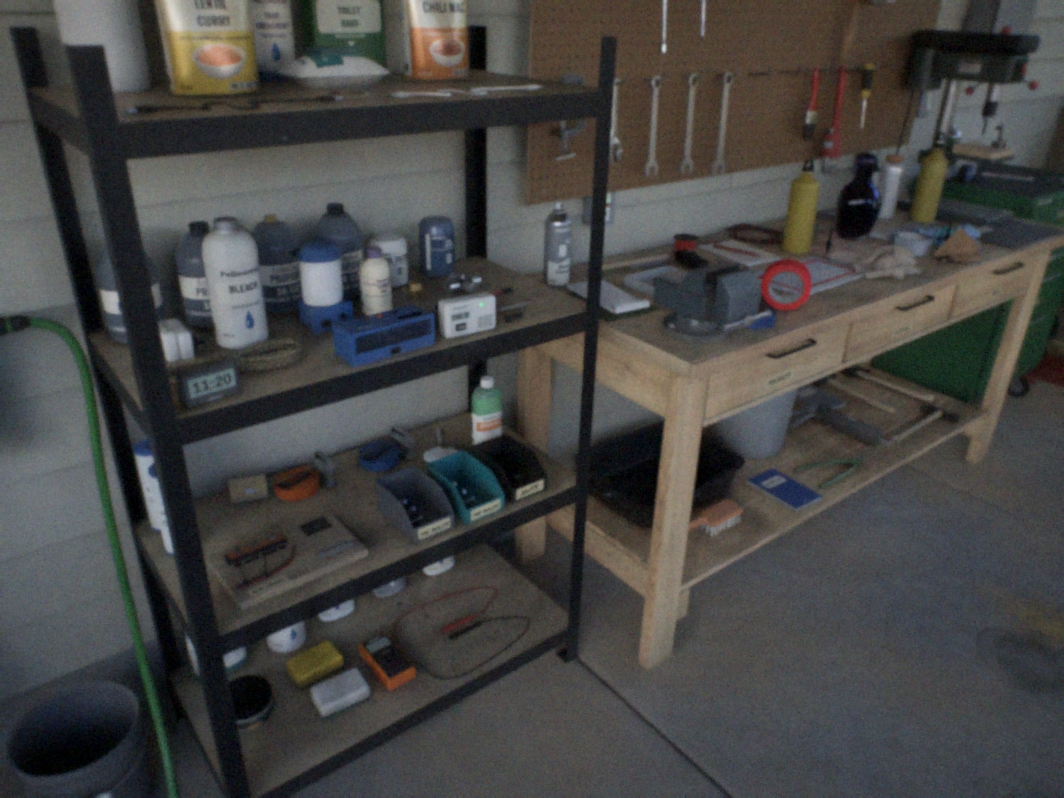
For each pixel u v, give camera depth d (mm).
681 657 2148
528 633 2045
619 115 2101
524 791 1777
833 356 2095
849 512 2774
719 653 2165
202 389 1253
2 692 1707
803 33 2429
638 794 1778
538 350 2161
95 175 1046
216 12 1224
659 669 2108
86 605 1761
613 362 1929
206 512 1743
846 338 2132
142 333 1144
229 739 1513
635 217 2365
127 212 1074
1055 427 3369
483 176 1909
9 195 1393
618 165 2163
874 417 2914
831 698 2035
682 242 2305
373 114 1239
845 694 2048
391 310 1488
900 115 2922
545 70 1908
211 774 1796
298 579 1531
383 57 1606
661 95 2166
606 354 1942
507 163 2019
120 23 1255
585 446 1841
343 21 1529
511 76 1693
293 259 1594
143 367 1162
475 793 1770
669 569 1980
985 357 3161
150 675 1664
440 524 1686
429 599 2149
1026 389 3564
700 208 2527
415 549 1646
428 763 1835
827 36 2504
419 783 1789
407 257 1791
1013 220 2807
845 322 1963
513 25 1885
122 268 1096
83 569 1722
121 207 1068
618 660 2133
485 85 1524
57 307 1511
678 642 2197
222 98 1259
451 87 1479
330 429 1977
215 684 1446
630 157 2179
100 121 1017
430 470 1796
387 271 1598
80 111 1017
